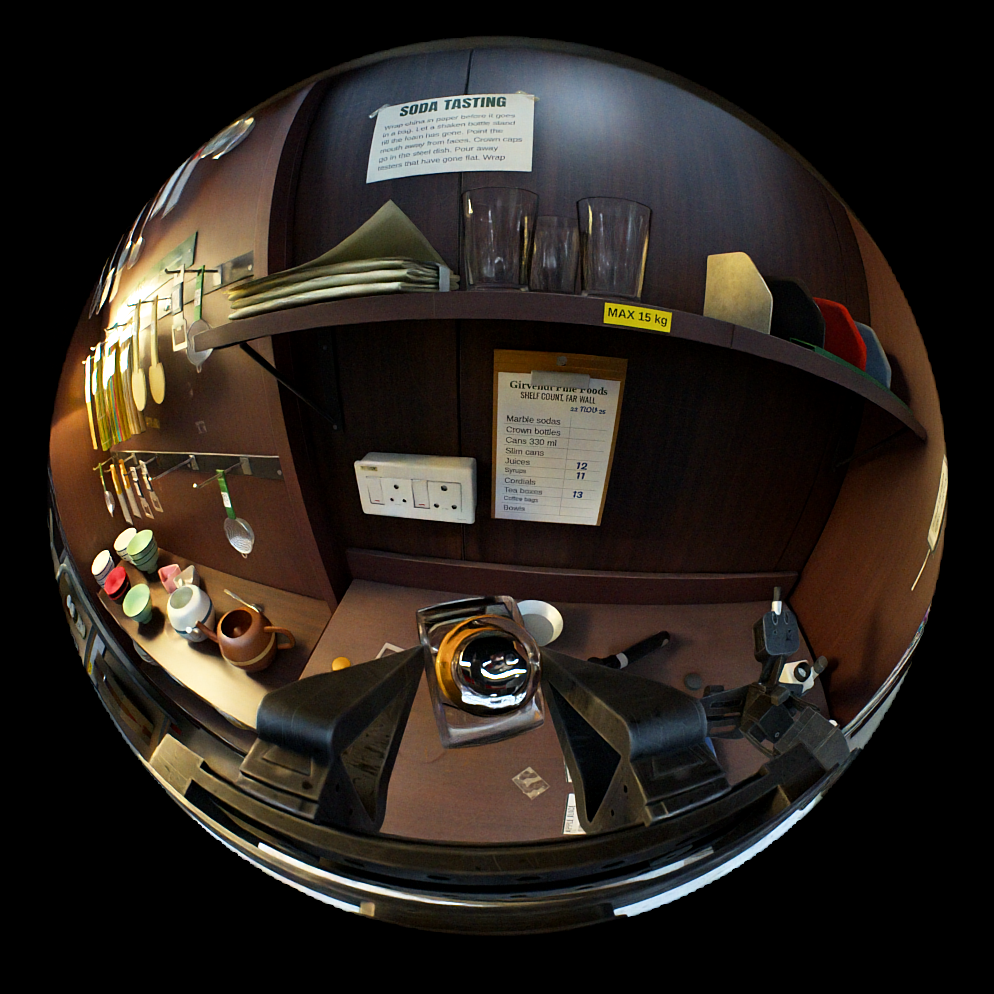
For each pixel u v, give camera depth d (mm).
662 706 62
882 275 147
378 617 557
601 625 553
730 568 551
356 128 262
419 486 478
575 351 412
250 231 327
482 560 593
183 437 517
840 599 393
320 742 52
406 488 483
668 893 114
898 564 237
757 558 535
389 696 88
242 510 584
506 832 263
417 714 409
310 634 593
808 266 282
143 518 686
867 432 351
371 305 206
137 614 444
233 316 230
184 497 599
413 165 303
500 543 570
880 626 247
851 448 400
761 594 555
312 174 302
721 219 291
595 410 423
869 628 280
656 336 388
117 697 393
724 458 454
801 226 247
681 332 194
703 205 287
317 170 300
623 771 55
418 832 255
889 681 195
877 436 321
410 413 476
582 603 598
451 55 158
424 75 199
